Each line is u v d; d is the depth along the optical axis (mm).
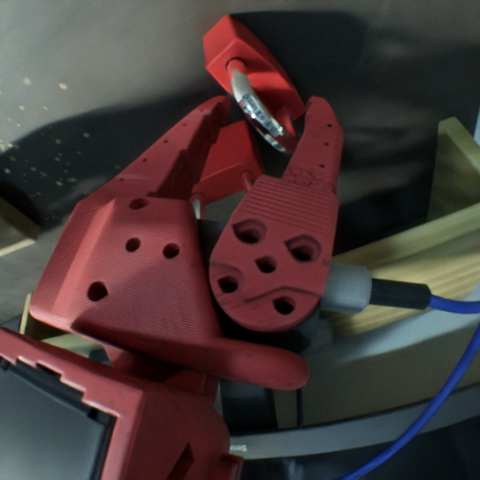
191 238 53
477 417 130
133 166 86
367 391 281
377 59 128
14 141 143
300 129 166
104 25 103
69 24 99
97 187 187
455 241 127
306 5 106
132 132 155
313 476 162
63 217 207
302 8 107
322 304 59
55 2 90
